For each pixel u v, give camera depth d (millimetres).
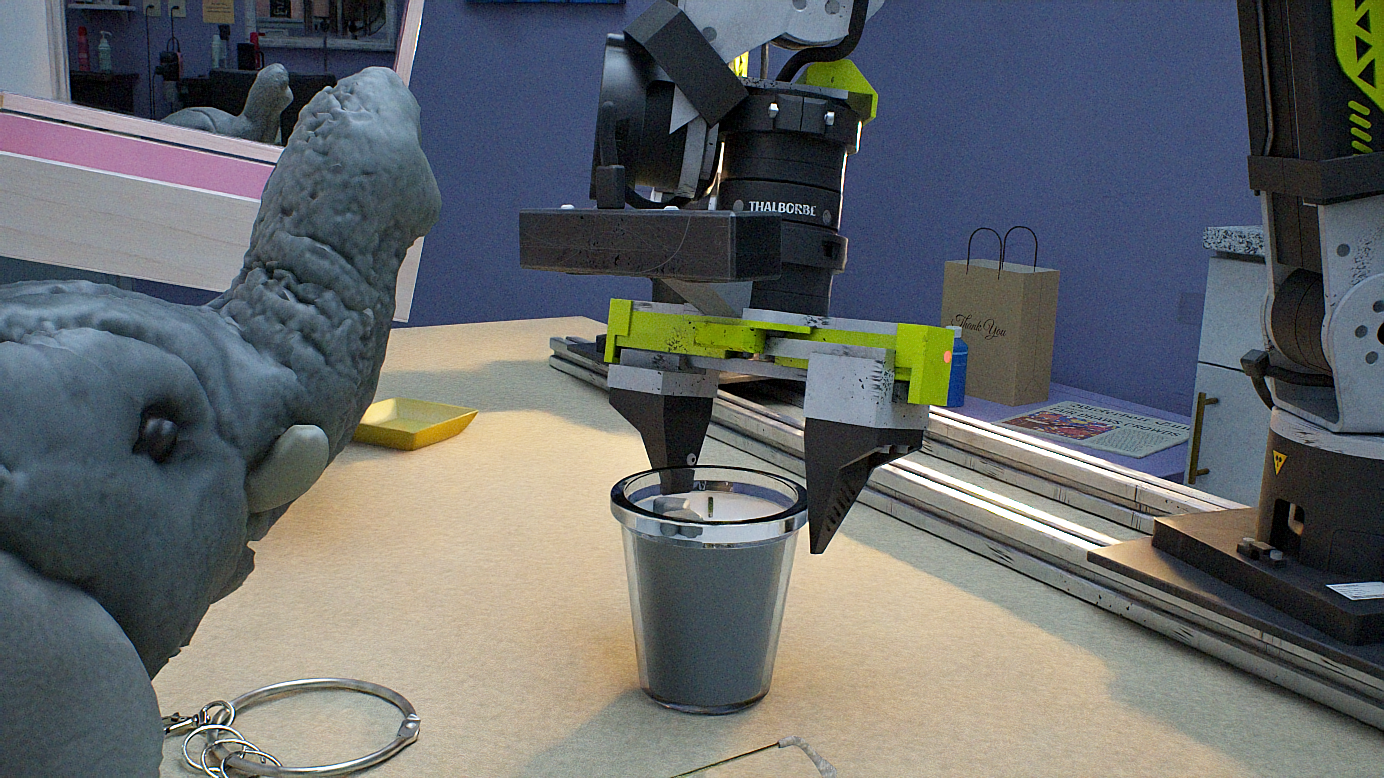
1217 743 537
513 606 663
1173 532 662
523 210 537
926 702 569
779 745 483
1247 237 1768
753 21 525
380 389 1147
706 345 556
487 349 1346
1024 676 598
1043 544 715
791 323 543
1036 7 2633
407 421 1016
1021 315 2374
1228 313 1827
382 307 323
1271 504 629
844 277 3248
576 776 497
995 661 614
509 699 559
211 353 291
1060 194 2628
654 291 1138
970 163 2836
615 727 537
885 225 3097
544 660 600
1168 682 595
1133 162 2466
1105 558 658
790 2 525
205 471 284
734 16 524
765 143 546
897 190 3048
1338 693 565
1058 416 2321
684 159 542
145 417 273
